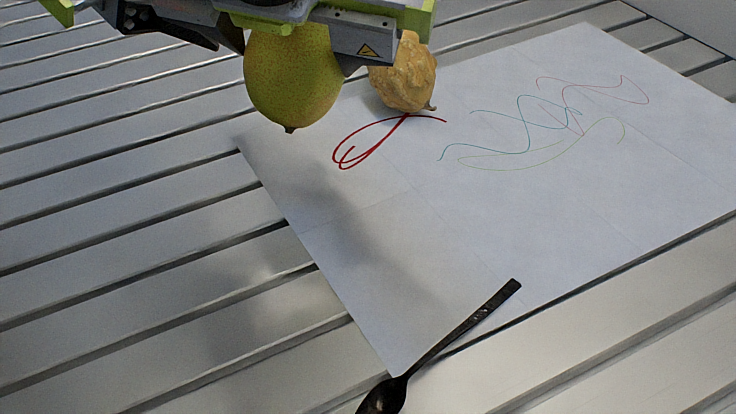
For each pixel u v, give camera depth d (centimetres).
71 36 77.0
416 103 60.1
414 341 43.2
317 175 56.3
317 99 45.1
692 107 61.7
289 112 45.2
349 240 50.3
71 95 67.4
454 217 51.8
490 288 46.3
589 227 50.4
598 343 42.6
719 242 48.8
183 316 45.9
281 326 44.6
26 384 42.8
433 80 60.8
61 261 49.9
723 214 50.9
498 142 58.8
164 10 40.2
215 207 53.8
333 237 50.7
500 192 53.8
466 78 66.9
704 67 67.8
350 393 41.1
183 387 41.8
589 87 64.8
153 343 43.9
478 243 49.6
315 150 58.9
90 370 42.5
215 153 59.3
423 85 59.4
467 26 75.2
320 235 50.9
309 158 58.1
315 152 58.7
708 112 61.0
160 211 53.7
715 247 48.5
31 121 64.2
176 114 64.1
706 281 46.1
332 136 60.4
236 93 66.5
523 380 40.8
